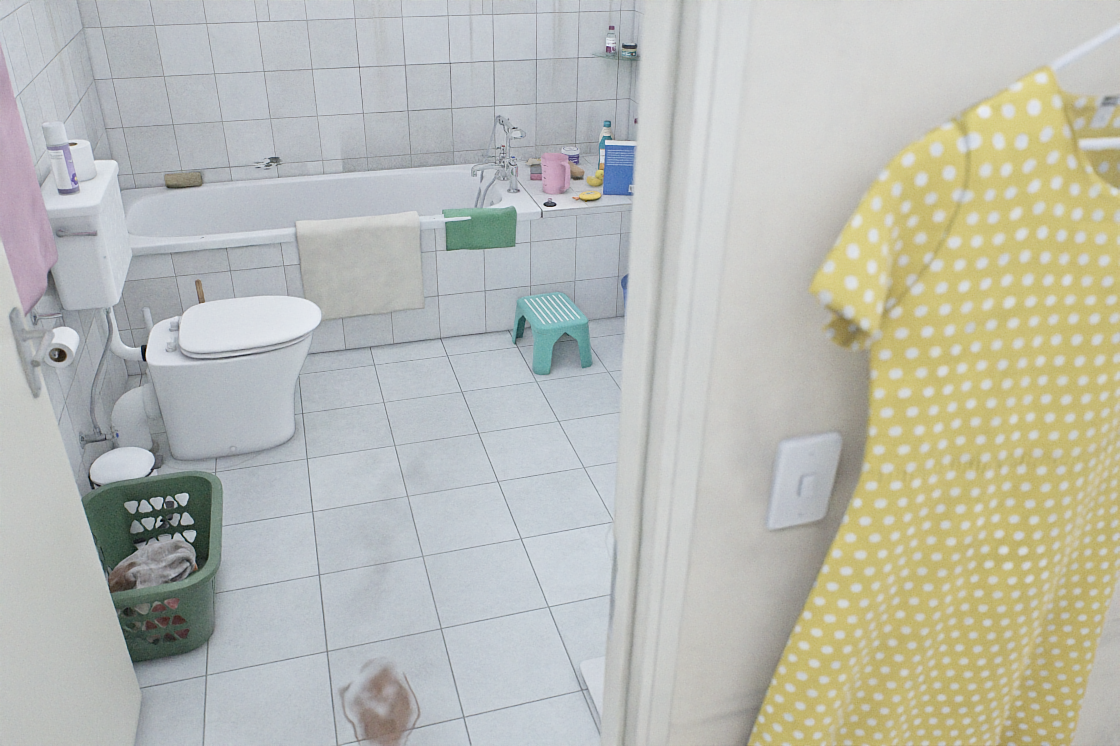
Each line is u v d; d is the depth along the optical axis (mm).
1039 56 824
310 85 3888
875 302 779
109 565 2481
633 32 4181
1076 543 1082
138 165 3843
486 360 3706
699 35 719
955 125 748
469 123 4167
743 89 756
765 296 867
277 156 3992
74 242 2511
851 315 773
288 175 4045
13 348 1602
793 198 822
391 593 2526
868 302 775
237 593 2516
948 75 807
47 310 2558
